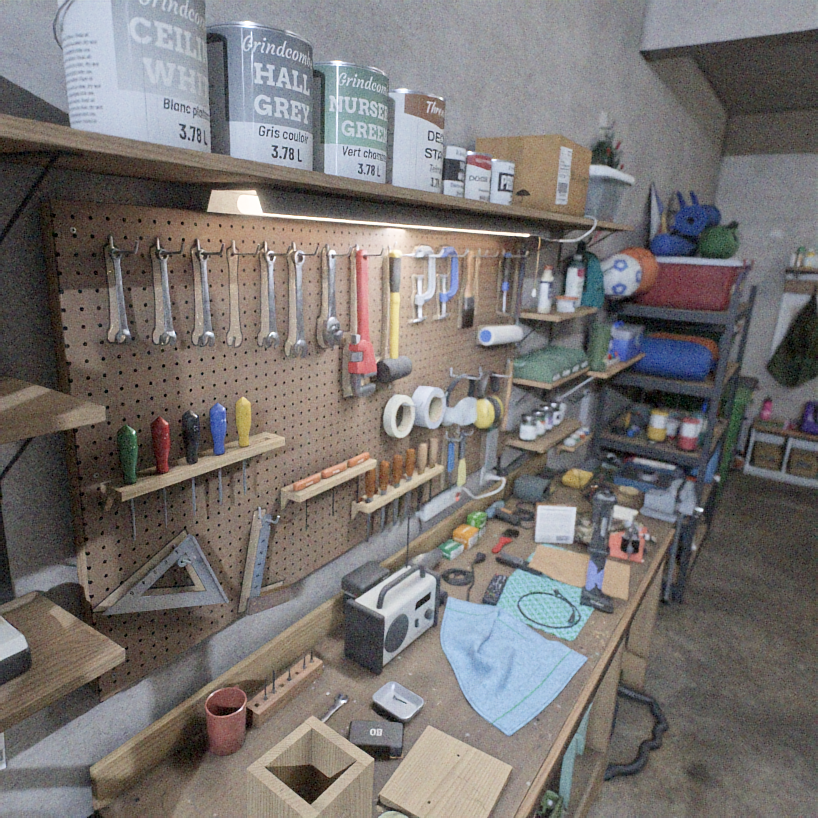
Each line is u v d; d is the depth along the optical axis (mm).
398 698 1352
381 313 1500
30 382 885
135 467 953
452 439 1899
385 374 1489
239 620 1346
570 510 2081
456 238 1739
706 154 4902
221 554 1200
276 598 1318
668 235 3191
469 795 1119
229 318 1106
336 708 1319
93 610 987
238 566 1246
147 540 1049
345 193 1032
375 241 1426
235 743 1197
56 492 947
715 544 4161
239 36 858
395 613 1442
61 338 884
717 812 2183
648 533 2216
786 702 2734
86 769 1090
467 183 1500
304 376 1306
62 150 627
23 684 756
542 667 1476
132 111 730
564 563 1961
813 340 5212
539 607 1723
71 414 702
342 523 1528
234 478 1191
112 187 931
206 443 1116
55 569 970
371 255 1348
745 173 5407
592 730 2147
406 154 1217
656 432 3451
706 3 2780
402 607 1463
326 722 1287
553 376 2262
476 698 1356
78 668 786
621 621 1687
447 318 1782
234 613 1262
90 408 723
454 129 1707
